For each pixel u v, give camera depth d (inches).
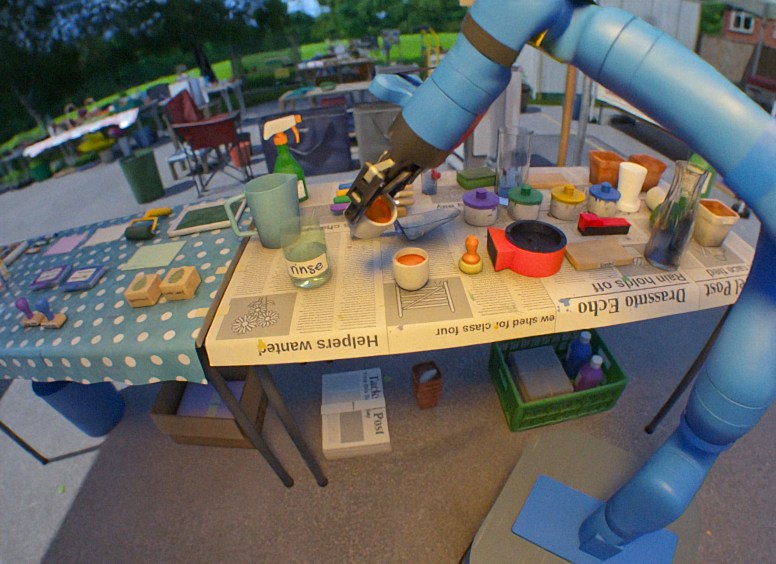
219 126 104.24
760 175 7.23
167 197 121.93
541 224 26.26
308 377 54.07
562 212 30.22
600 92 149.90
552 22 10.10
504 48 10.93
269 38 250.10
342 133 111.16
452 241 28.97
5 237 121.27
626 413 43.83
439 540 34.48
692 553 20.16
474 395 49.49
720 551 26.68
